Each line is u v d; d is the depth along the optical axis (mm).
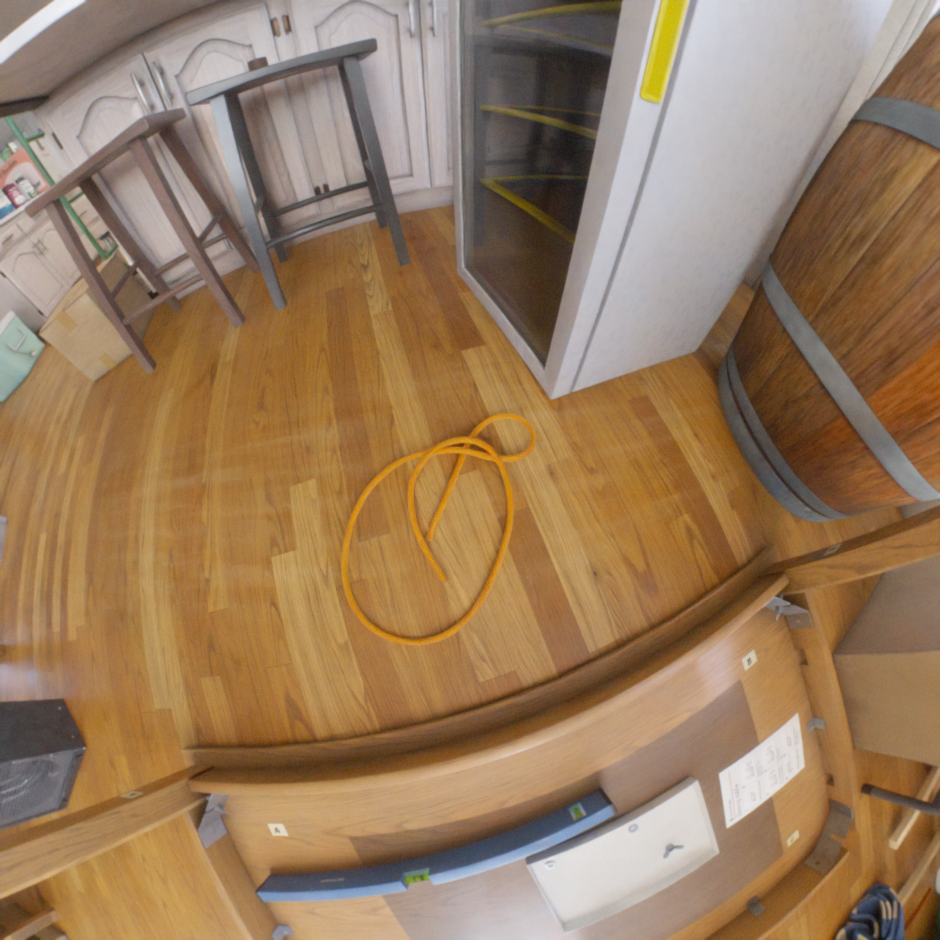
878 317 199
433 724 370
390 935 174
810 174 447
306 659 416
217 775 261
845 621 415
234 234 685
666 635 423
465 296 754
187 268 716
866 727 262
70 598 377
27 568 373
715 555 497
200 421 596
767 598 374
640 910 193
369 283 786
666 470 566
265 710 369
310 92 442
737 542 506
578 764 342
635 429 601
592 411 615
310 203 733
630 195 255
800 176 241
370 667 419
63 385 696
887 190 115
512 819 302
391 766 303
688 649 357
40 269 709
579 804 306
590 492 545
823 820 203
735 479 561
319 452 566
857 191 156
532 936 182
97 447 562
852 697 315
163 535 478
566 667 427
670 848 251
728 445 595
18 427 605
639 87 141
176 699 346
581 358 535
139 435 580
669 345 604
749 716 348
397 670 420
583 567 492
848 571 270
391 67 455
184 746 307
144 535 473
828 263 247
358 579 476
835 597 442
